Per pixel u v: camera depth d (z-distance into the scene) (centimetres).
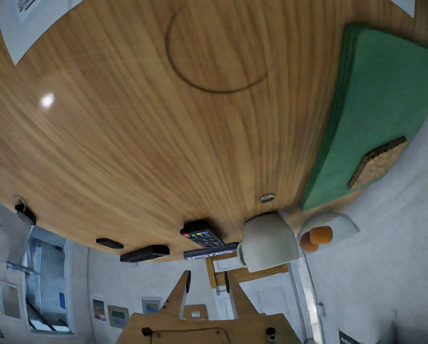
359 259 41.1
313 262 90.9
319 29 6.3
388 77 7.2
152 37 6.1
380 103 9.5
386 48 5.3
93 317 188.9
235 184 18.9
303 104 11.1
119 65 6.8
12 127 5.9
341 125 11.3
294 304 158.6
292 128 13.1
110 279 232.8
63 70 5.5
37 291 182.6
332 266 63.4
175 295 12.5
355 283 42.4
